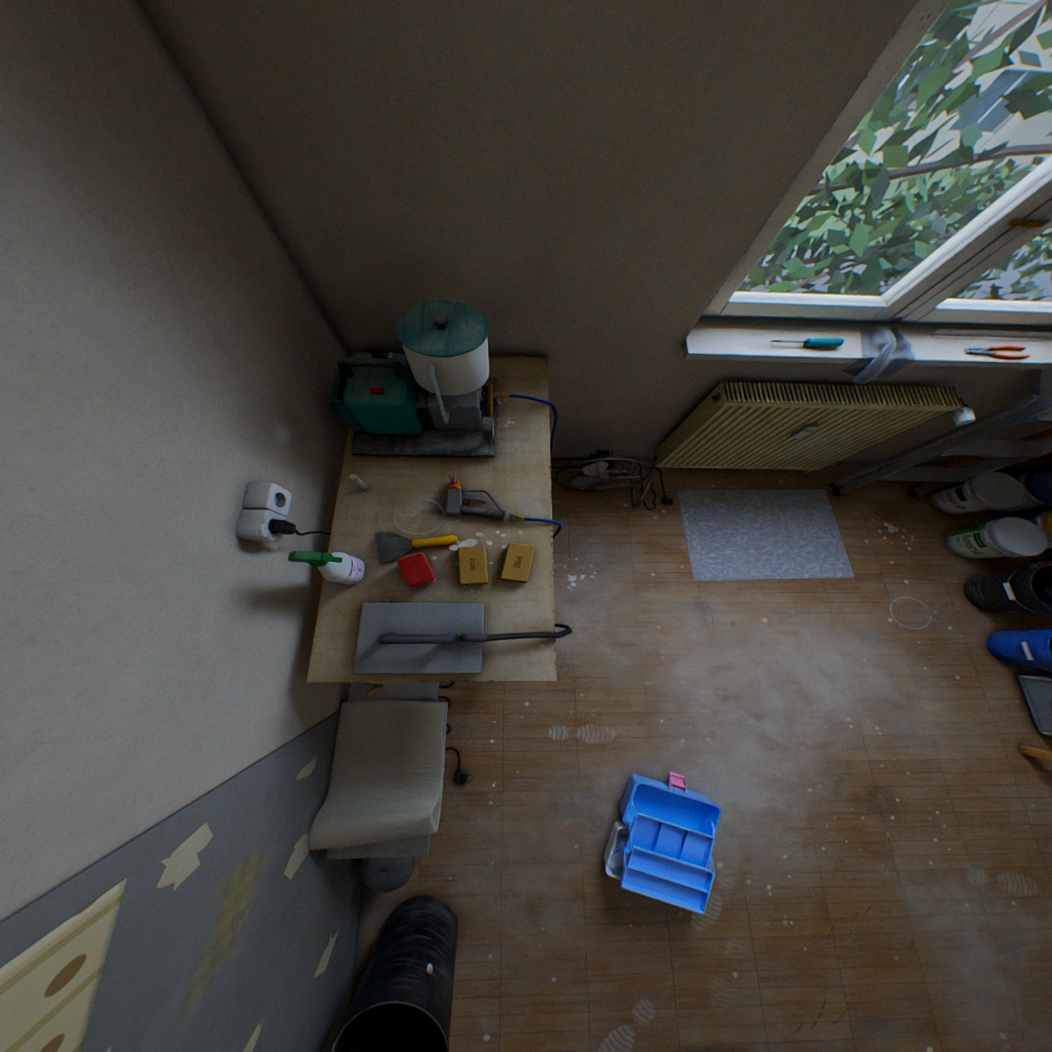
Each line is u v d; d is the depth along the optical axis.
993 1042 1.281
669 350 1.131
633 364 1.196
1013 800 1.513
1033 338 1.127
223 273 0.636
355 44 0.520
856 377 1.129
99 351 0.443
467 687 1.569
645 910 1.358
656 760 1.510
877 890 1.403
